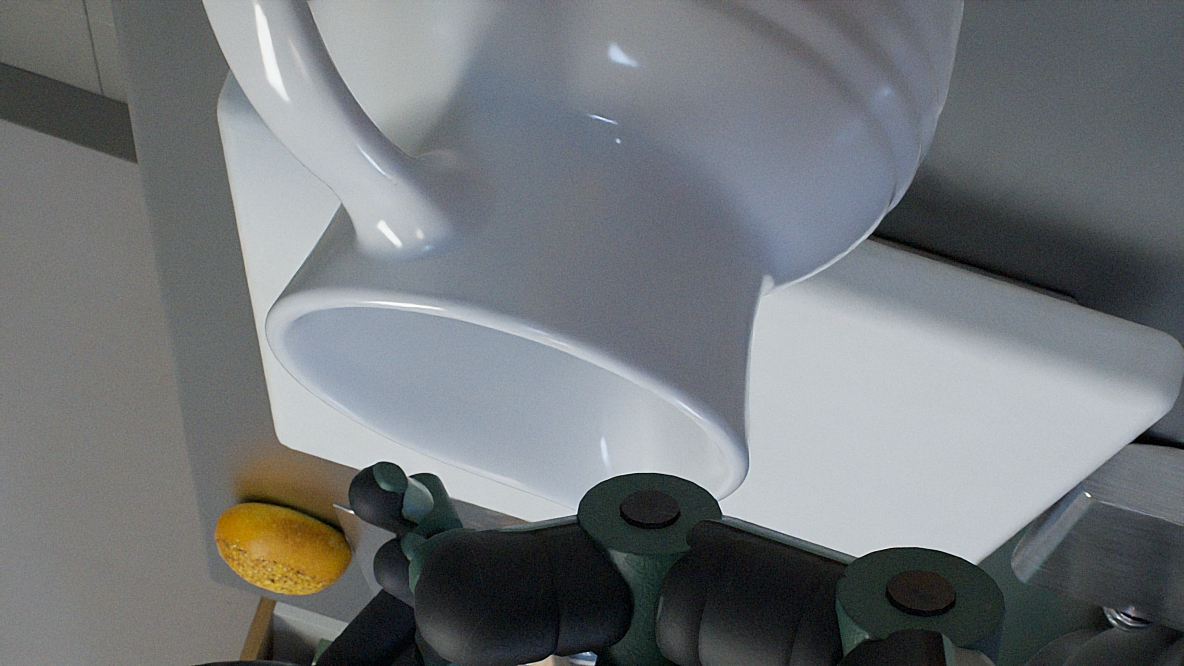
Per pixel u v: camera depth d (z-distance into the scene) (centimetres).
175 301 76.8
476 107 28.5
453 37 28.2
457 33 28.2
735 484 30.5
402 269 27.4
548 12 27.5
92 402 267.9
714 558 16.4
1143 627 71.9
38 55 272.0
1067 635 80.9
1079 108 45.5
